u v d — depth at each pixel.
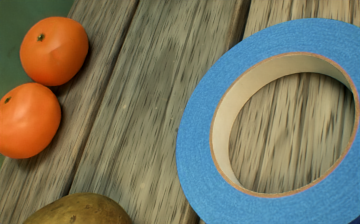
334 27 0.198
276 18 0.250
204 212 0.193
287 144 0.204
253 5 0.268
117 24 0.365
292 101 0.214
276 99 0.221
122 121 0.293
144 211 0.240
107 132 0.298
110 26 0.371
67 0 0.476
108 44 0.358
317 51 0.197
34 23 0.429
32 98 0.315
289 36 0.213
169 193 0.235
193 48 0.284
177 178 0.237
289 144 0.203
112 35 0.361
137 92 0.299
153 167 0.253
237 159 0.218
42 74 0.341
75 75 0.367
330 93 0.203
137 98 0.295
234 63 0.228
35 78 0.350
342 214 0.153
